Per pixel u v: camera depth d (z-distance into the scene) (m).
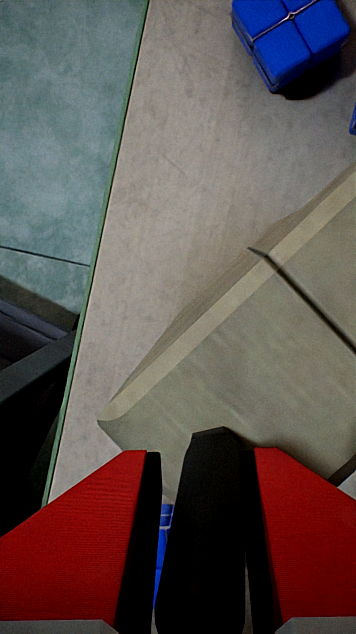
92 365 0.426
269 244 0.201
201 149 0.412
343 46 0.403
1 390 0.642
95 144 1.163
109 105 1.157
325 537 0.091
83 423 0.429
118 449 0.429
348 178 0.163
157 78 0.411
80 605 0.079
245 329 0.164
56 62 1.157
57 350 0.863
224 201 0.414
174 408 0.166
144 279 0.420
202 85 0.409
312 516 0.096
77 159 1.167
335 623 0.070
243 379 0.165
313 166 0.409
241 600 0.095
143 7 0.409
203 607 0.092
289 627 0.070
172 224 0.417
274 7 0.365
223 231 0.415
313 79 0.405
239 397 0.165
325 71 0.404
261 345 0.164
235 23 0.386
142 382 0.168
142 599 0.089
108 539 0.092
